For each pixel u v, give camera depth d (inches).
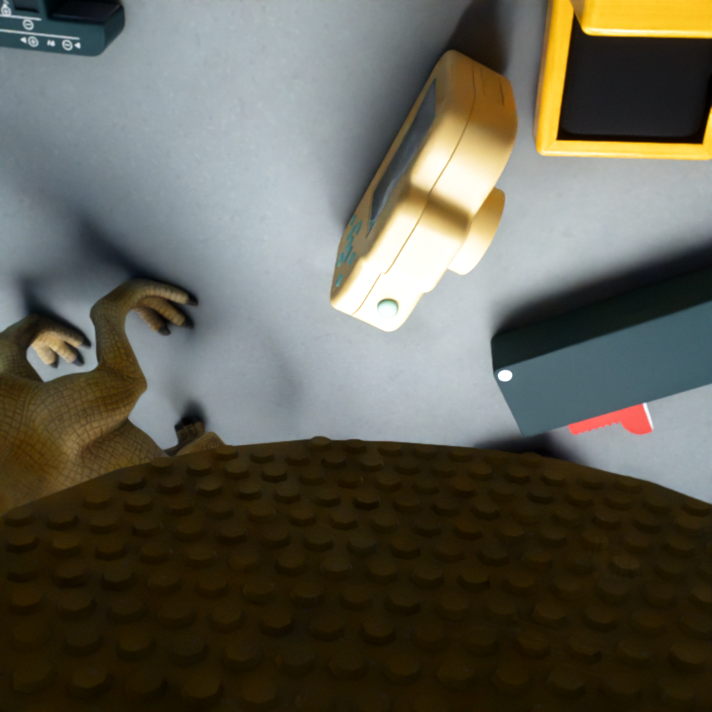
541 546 3.28
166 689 2.46
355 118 11.92
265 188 12.68
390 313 11.14
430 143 9.78
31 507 3.34
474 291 13.52
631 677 2.57
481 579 3.01
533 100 11.59
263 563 3.07
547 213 12.60
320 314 14.00
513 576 3.04
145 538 3.18
